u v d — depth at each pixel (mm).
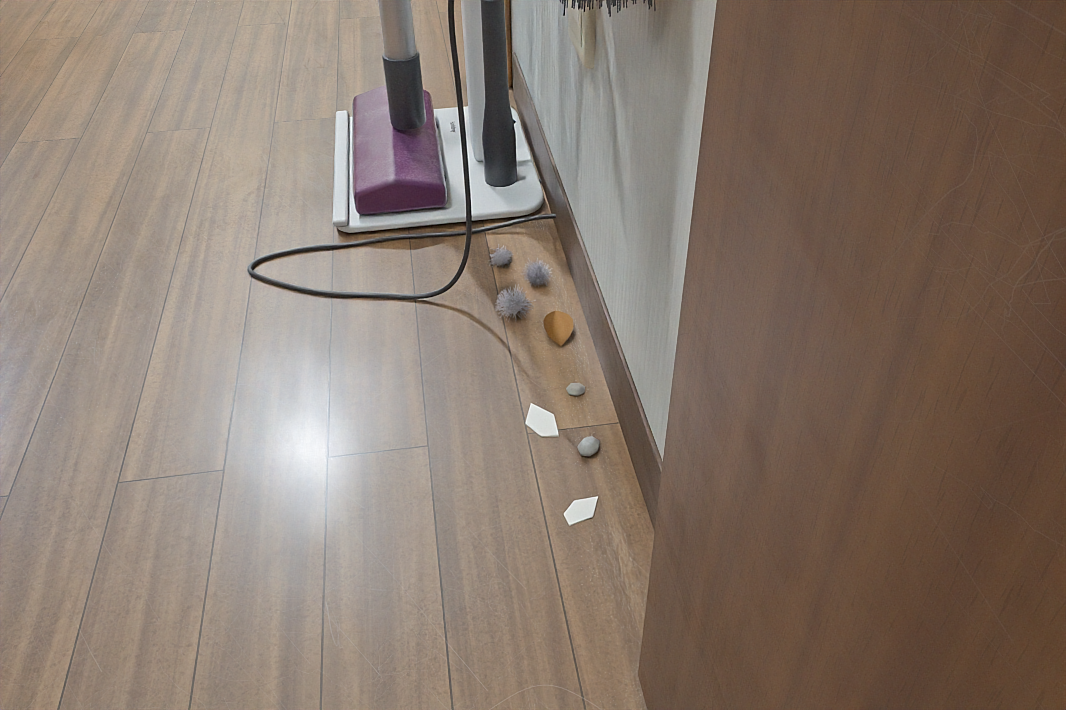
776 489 269
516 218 921
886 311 193
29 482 655
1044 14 136
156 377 741
